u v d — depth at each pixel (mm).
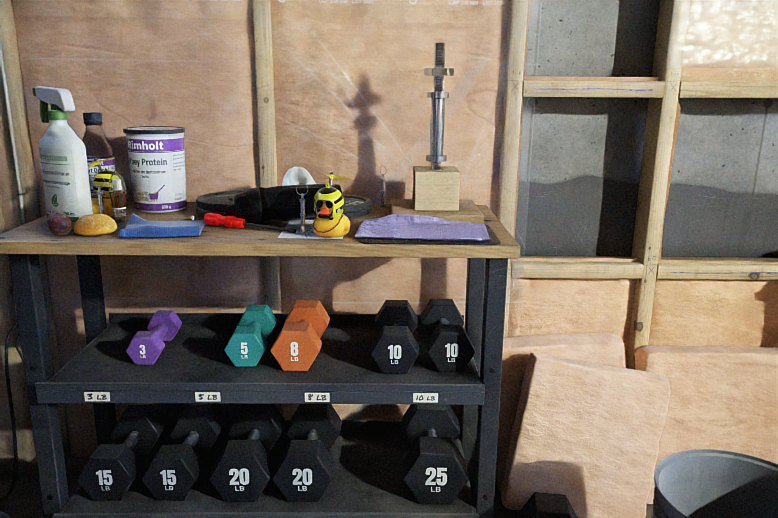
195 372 1436
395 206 1544
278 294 1769
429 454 1460
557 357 1666
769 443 1764
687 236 1857
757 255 1873
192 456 1514
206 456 1672
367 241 1275
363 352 1550
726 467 1353
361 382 1397
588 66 1739
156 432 1663
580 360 1732
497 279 1344
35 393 1399
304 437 1670
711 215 1841
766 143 1796
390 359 1428
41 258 1752
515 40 1607
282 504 1488
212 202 1477
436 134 1489
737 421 1758
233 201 1388
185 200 1578
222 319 1712
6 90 1618
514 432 1677
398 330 1436
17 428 1862
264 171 1682
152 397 1361
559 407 1634
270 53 1611
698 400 1750
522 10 1590
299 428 1663
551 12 1704
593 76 1746
